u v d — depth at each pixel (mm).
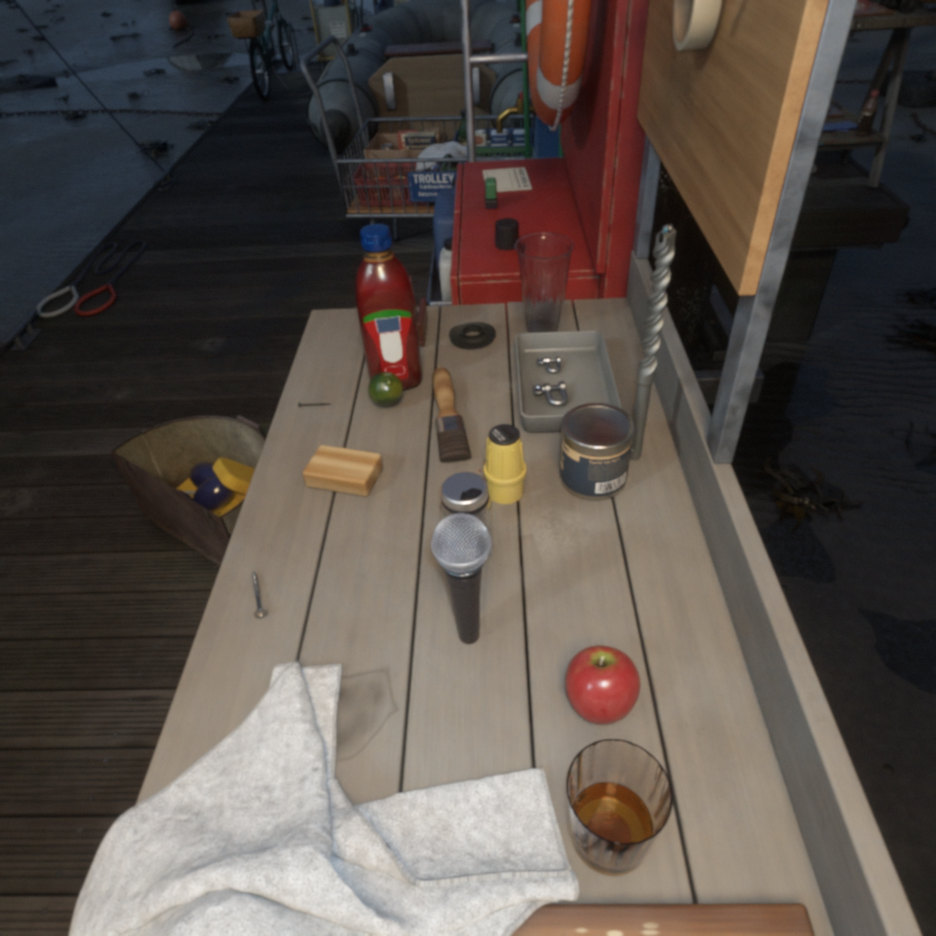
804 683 579
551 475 917
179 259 3491
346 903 492
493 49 4048
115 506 2165
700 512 835
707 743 638
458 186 1740
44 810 1474
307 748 628
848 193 3658
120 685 1690
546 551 820
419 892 532
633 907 530
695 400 873
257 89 5473
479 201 1655
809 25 500
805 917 519
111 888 551
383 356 1028
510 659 714
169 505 1906
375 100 3591
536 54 1479
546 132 2177
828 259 3992
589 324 1194
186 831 578
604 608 756
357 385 1100
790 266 4024
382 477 932
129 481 1997
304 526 871
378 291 957
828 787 524
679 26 724
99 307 3113
